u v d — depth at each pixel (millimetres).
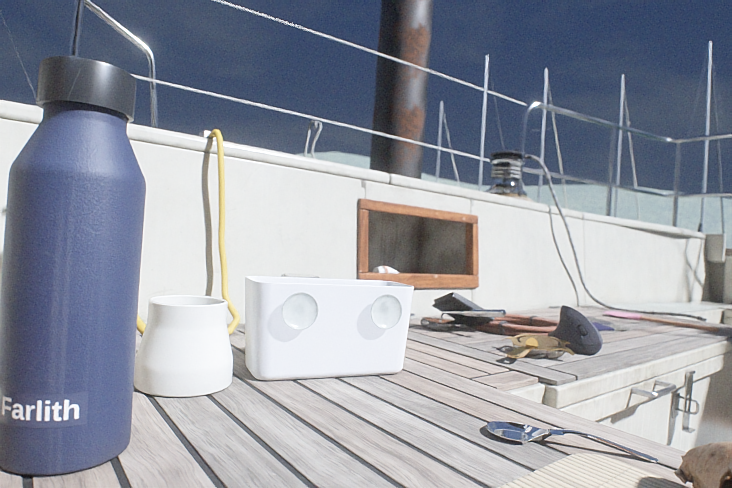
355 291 551
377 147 2841
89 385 294
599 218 1762
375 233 1352
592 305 1675
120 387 315
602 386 674
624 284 1838
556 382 606
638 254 1914
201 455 333
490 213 1365
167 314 451
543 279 1518
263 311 510
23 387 280
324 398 481
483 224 1342
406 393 512
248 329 539
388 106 2803
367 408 456
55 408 283
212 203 857
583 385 638
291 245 953
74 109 297
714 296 2338
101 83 302
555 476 326
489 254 1350
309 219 983
